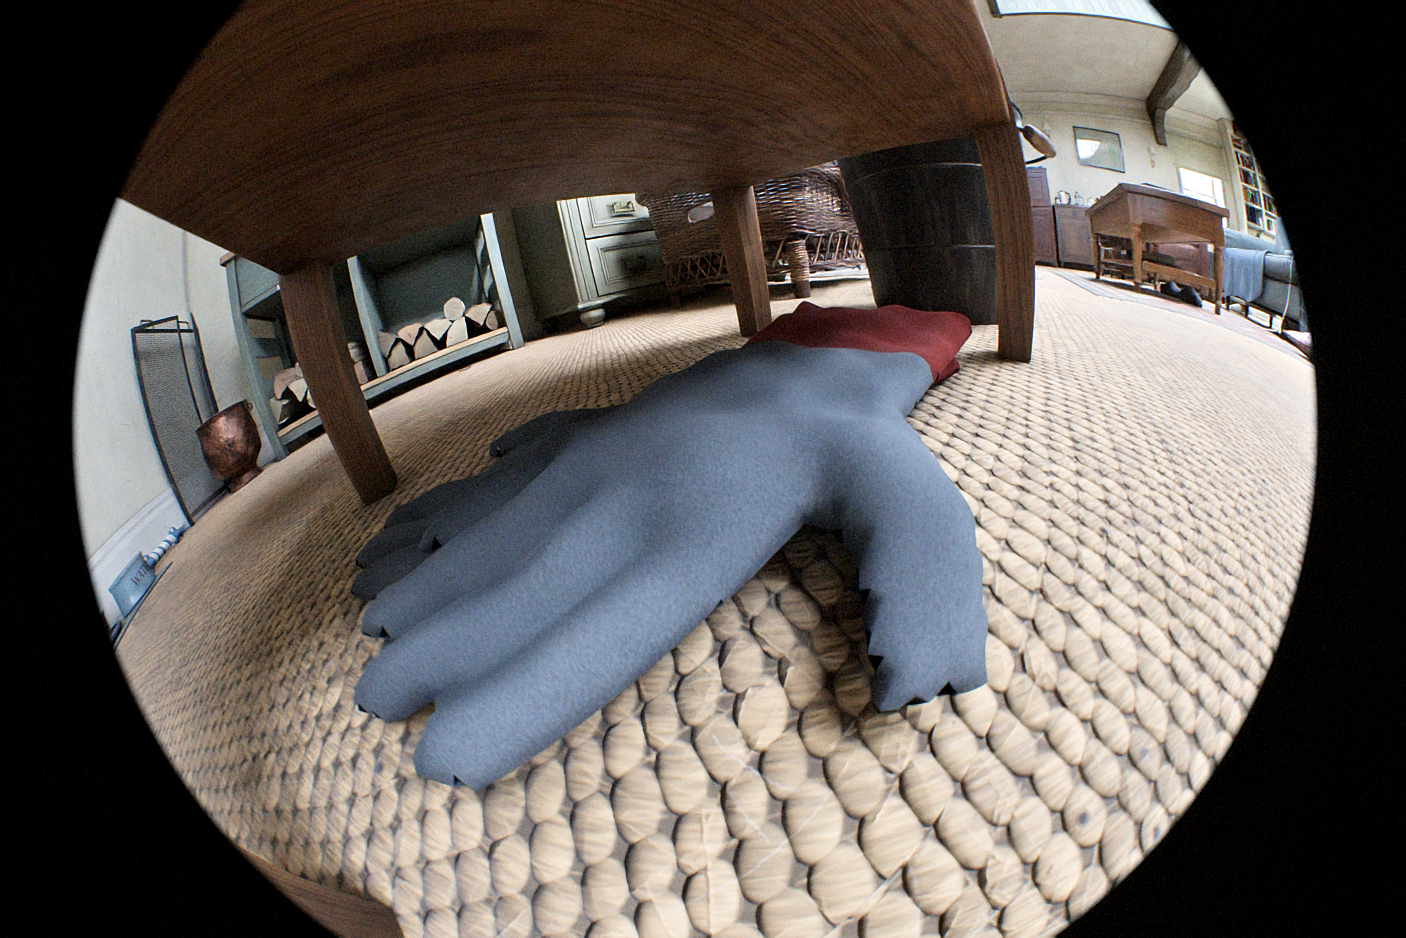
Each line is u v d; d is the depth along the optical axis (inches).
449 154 4.41
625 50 3.16
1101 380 5.32
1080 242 87.90
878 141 7.83
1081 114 51.98
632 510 3.27
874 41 2.88
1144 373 4.77
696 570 2.69
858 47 3.15
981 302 11.54
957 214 10.06
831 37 2.98
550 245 42.75
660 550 2.93
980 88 3.37
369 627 2.28
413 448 11.66
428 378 51.59
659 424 4.57
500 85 3.09
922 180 10.16
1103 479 2.93
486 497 3.98
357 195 3.83
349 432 6.71
